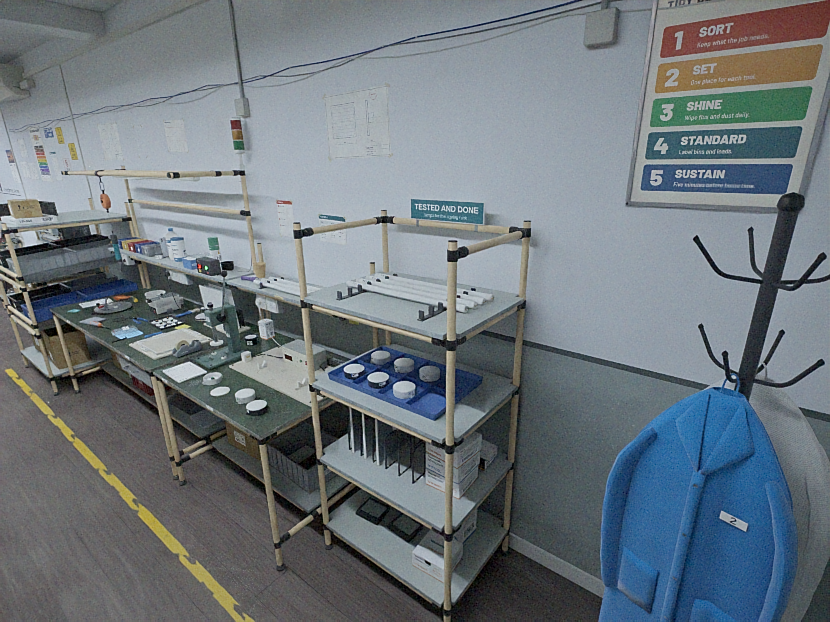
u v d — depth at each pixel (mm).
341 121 2168
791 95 1171
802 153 1187
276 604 1949
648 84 1358
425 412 1620
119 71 3436
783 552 888
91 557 2196
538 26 1509
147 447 3035
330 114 2200
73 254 3707
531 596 1966
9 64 4991
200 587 2032
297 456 2582
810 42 1124
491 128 1708
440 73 1778
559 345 1773
